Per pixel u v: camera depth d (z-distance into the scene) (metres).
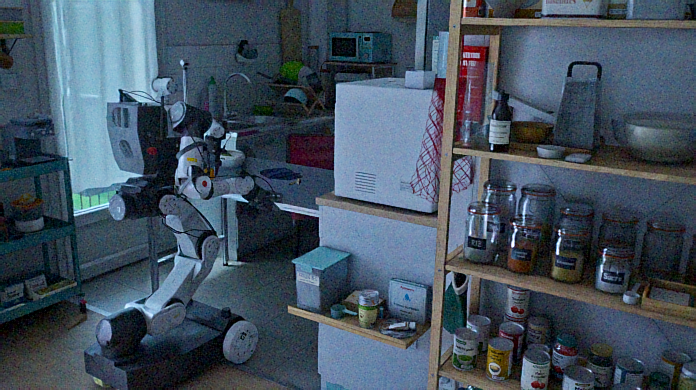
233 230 4.194
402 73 5.417
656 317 1.536
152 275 3.625
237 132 4.001
